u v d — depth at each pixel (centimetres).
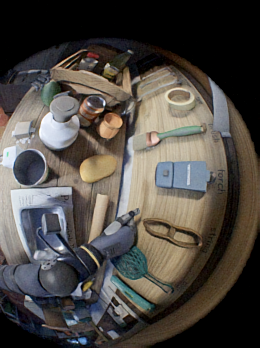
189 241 15.0
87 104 17.4
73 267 13.2
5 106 29.3
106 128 25.0
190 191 16.7
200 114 10.0
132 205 33.3
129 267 23.7
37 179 23.7
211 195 11.9
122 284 26.5
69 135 20.2
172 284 13.6
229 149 6.4
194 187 13.5
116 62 15.5
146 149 28.8
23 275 8.1
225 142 6.9
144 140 25.9
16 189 20.6
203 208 13.4
